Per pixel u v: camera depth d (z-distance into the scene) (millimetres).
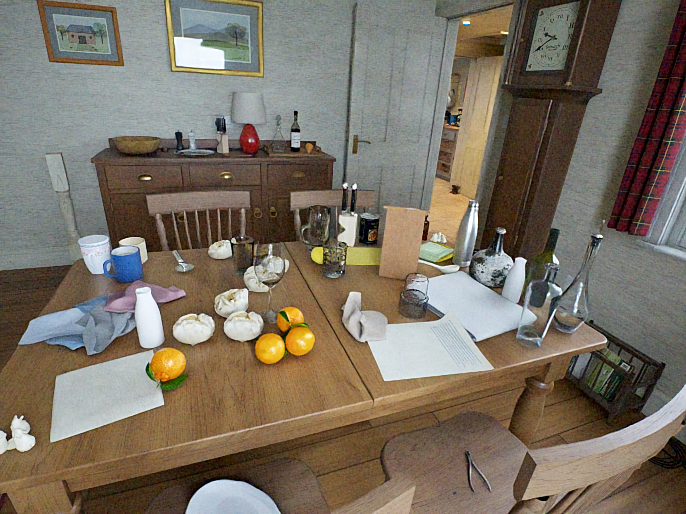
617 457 532
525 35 1979
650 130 1563
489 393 1859
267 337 836
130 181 2382
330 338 958
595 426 1695
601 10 1678
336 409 745
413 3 2974
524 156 2068
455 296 1177
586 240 2007
